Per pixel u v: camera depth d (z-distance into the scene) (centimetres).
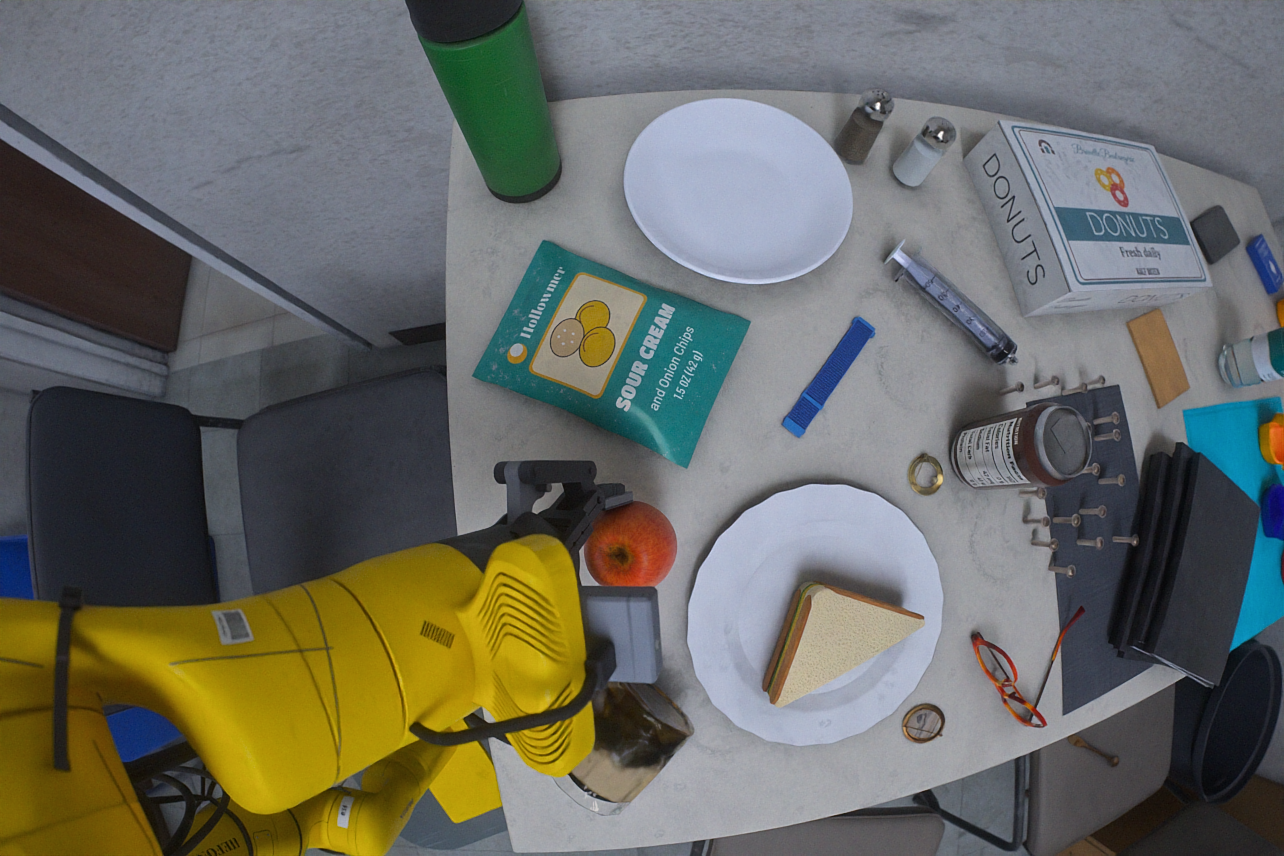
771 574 40.5
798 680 35.3
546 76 44.5
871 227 44.5
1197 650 34.5
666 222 42.3
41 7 14.8
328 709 11.6
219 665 9.9
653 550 30.7
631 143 44.7
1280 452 43.1
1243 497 36.4
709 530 41.2
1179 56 32.6
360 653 13.2
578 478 27.3
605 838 38.0
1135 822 77.1
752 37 41.4
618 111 45.2
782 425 42.1
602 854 105.3
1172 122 44.3
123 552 43.3
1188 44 30.3
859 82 47.8
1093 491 42.3
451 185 43.8
